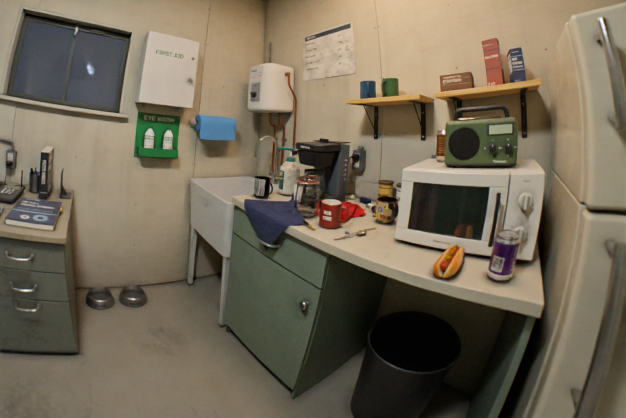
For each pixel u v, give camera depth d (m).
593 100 0.165
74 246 1.196
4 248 0.601
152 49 1.551
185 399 0.480
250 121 2.014
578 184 0.181
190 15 1.892
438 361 0.364
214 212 1.292
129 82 1.586
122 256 1.332
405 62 1.100
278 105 1.667
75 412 0.297
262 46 2.200
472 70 0.799
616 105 0.114
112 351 0.686
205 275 1.580
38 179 1.096
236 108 1.967
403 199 0.626
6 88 1.217
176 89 1.591
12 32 1.236
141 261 1.384
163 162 1.609
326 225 0.777
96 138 1.419
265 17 2.273
